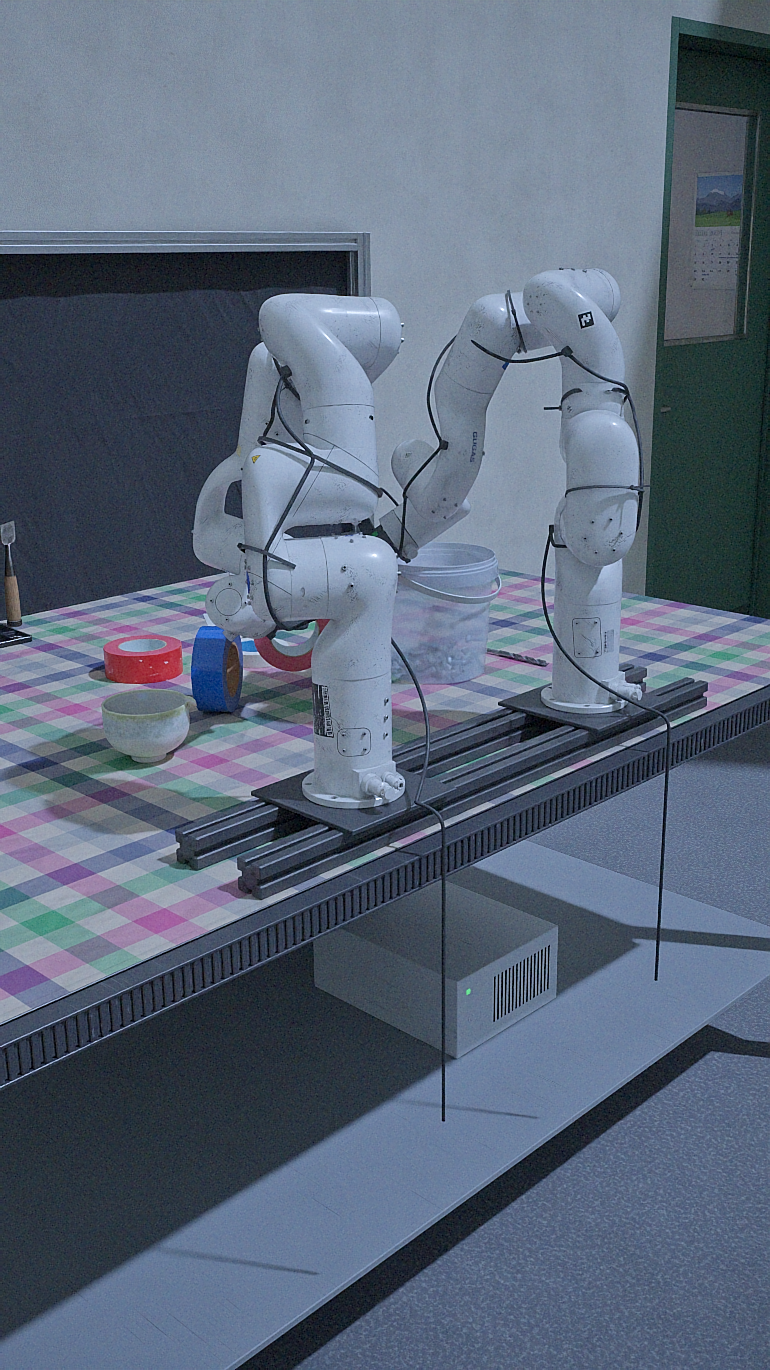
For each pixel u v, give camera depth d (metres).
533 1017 2.427
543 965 2.436
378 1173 2.020
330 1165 2.039
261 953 1.446
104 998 1.304
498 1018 2.367
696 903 2.843
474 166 3.374
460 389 1.951
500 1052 2.322
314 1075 2.263
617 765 1.879
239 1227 1.911
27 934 1.422
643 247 3.920
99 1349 1.700
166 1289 1.798
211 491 1.797
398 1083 2.238
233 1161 2.050
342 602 1.555
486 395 1.964
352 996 2.464
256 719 2.073
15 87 2.503
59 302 2.610
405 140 3.198
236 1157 2.059
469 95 3.313
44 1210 1.950
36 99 2.537
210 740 1.985
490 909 2.507
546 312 1.800
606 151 3.717
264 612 1.550
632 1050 2.323
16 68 2.497
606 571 1.908
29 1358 1.688
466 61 3.283
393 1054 2.319
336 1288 1.797
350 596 1.552
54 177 2.594
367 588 1.552
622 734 1.948
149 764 1.894
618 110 3.717
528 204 3.541
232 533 1.833
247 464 1.545
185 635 2.536
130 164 2.702
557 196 3.614
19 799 1.777
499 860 3.055
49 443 2.653
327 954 2.488
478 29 3.289
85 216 2.657
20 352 2.571
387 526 2.117
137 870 1.568
